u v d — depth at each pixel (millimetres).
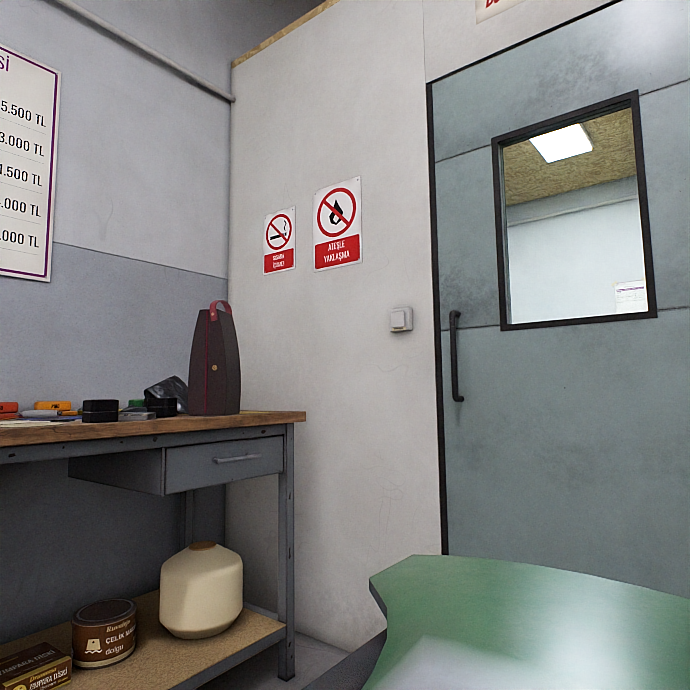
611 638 369
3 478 1594
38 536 1660
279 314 2155
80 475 1599
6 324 1635
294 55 2228
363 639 1759
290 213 2158
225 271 2384
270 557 2072
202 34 2387
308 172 2114
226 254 2397
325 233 2021
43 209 1746
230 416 1480
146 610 1751
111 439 1220
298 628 1948
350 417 1872
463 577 510
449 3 1748
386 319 1807
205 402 1494
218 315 1518
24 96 1725
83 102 1898
